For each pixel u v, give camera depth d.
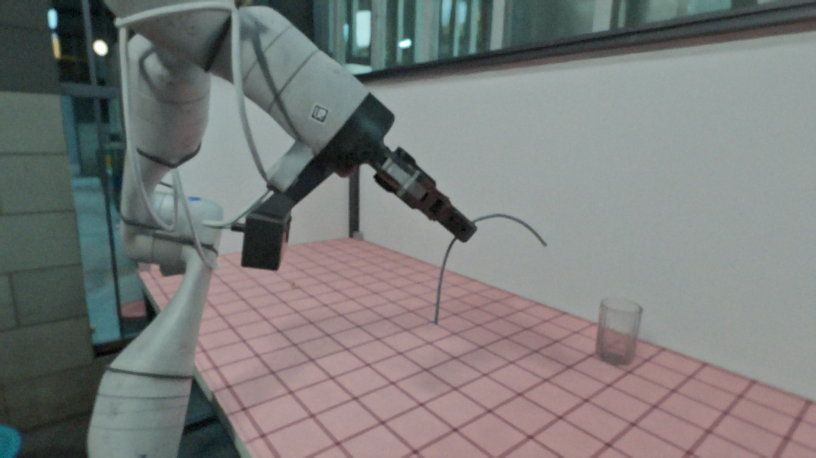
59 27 9.012
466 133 1.153
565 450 0.538
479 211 1.146
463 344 0.807
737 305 0.723
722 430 0.584
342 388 0.655
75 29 9.300
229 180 1.323
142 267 1.164
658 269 0.814
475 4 2.678
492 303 1.014
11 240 1.474
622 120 0.836
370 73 1.411
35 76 1.439
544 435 0.564
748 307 0.711
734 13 0.662
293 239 1.489
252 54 0.329
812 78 0.624
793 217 0.656
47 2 1.425
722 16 0.674
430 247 1.314
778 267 0.676
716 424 0.596
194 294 0.515
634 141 0.823
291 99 0.341
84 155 10.128
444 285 1.128
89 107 10.028
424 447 0.536
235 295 1.017
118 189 7.082
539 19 1.208
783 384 0.686
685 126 0.755
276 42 0.332
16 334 1.527
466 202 1.179
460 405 0.622
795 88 0.639
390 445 0.537
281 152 1.409
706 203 0.742
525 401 0.636
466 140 1.156
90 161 10.216
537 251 1.018
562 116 0.933
